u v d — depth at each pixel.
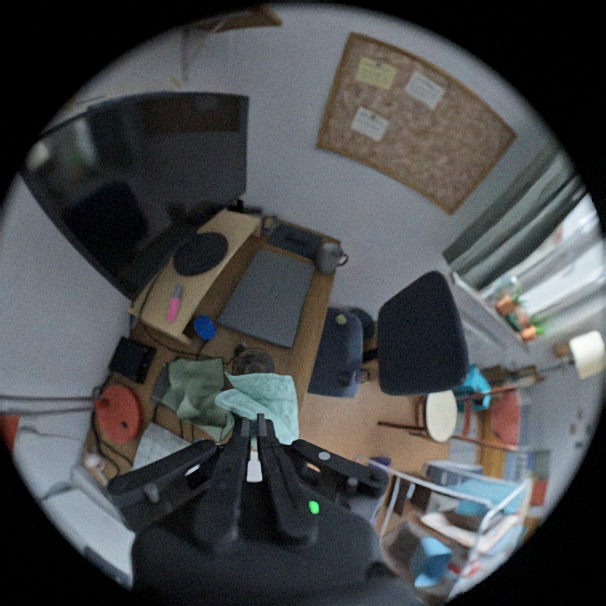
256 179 0.571
